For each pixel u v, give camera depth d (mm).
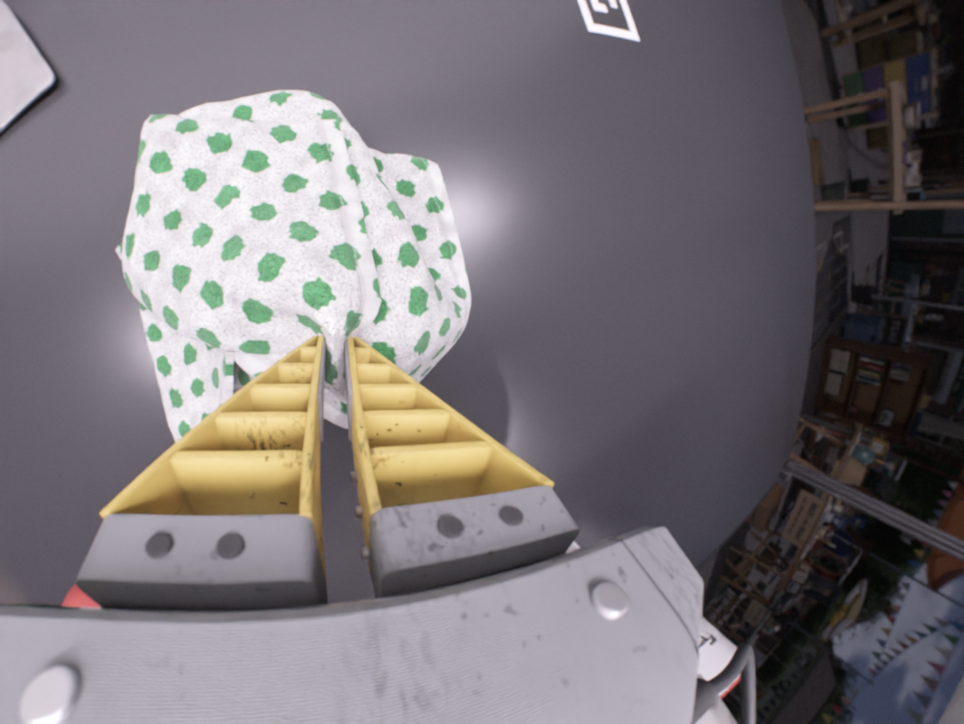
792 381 521
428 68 166
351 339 127
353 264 123
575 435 299
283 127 115
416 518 53
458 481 80
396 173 173
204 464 52
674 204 271
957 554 264
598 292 264
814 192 1739
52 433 132
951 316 3302
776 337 434
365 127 167
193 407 157
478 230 214
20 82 66
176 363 153
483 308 232
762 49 266
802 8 1210
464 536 52
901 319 2525
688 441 387
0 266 93
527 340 252
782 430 568
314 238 117
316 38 135
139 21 87
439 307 170
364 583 262
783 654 6710
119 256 123
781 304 417
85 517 152
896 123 821
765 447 540
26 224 96
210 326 112
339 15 133
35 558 134
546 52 186
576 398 287
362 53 148
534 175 216
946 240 2982
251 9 112
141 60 98
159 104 113
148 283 106
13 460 119
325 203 124
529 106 197
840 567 1813
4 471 116
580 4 178
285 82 139
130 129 110
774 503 2272
